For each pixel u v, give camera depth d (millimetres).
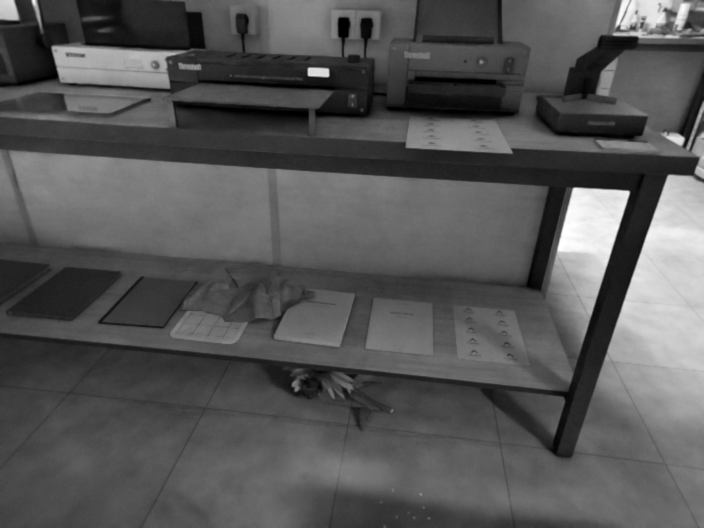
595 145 1049
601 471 1401
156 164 1928
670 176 3740
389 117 1249
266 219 1977
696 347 1912
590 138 1101
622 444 1487
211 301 1695
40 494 1300
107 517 1247
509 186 1787
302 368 1605
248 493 1310
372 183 1848
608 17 1509
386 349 1524
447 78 1307
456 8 1392
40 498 1291
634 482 1373
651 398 1662
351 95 1214
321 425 1519
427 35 1301
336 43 1639
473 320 1675
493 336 1599
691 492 1353
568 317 2067
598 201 3256
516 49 1220
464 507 1290
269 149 1088
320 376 1607
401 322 1652
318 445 1452
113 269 1923
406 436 1489
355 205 1899
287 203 1932
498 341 1576
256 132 1085
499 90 1175
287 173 1874
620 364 1810
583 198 3299
